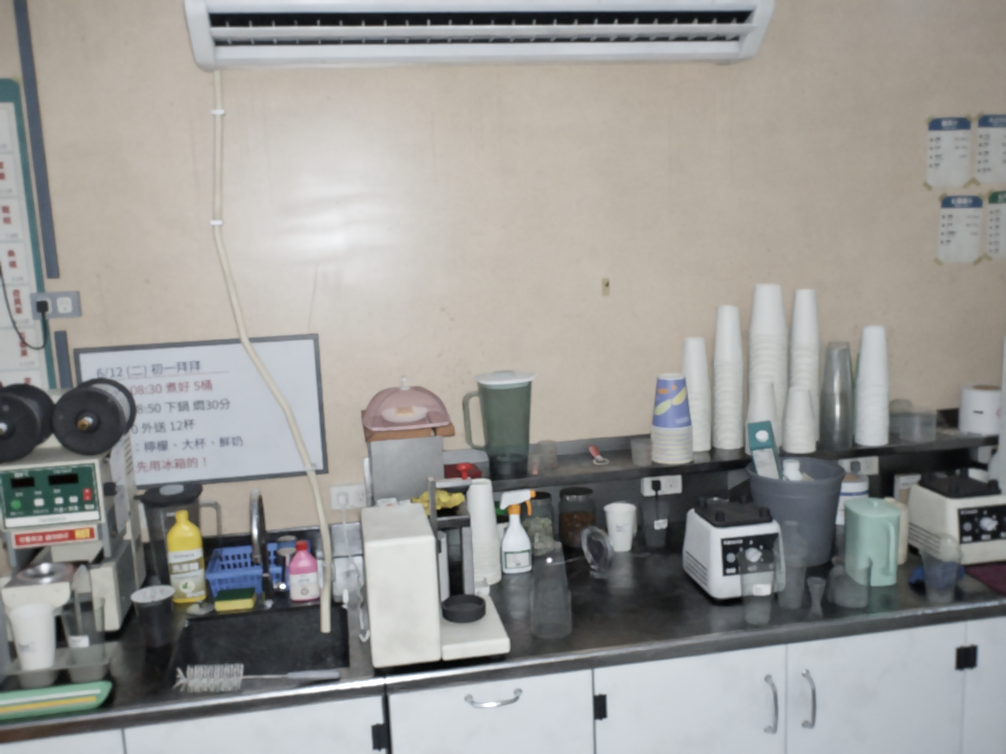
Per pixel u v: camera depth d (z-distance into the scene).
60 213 2.495
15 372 2.536
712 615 2.240
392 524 2.069
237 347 2.621
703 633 2.146
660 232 2.800
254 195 2.576
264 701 1.954
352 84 2.577
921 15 2.841
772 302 2.757
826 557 2.534
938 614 2.218
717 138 2.786
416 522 2.076
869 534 2.347
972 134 2.932
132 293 2.559
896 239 2.941
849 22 2.804
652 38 2.515
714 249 2.839
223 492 2.687
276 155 2.570
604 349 2.825
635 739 2.138
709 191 2.807
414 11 2.332
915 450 2.786
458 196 2.676
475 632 2.086
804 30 2.783
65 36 2.432
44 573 2.377
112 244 2.530
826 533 2.506
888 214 2.923
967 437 2.823
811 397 2.834
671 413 2.652
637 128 2.739
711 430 2.905
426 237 2.678
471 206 2.687
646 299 2.825
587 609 2.305
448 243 2.692
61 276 2.520
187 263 2.573
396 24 2.380
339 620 2.427
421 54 2.432
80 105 2.463
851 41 2.814
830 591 2.351
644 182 2.767
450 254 2.698
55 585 2.079
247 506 2.706
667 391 2.652
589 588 2.436
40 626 2.003
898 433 2.909
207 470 2.658
